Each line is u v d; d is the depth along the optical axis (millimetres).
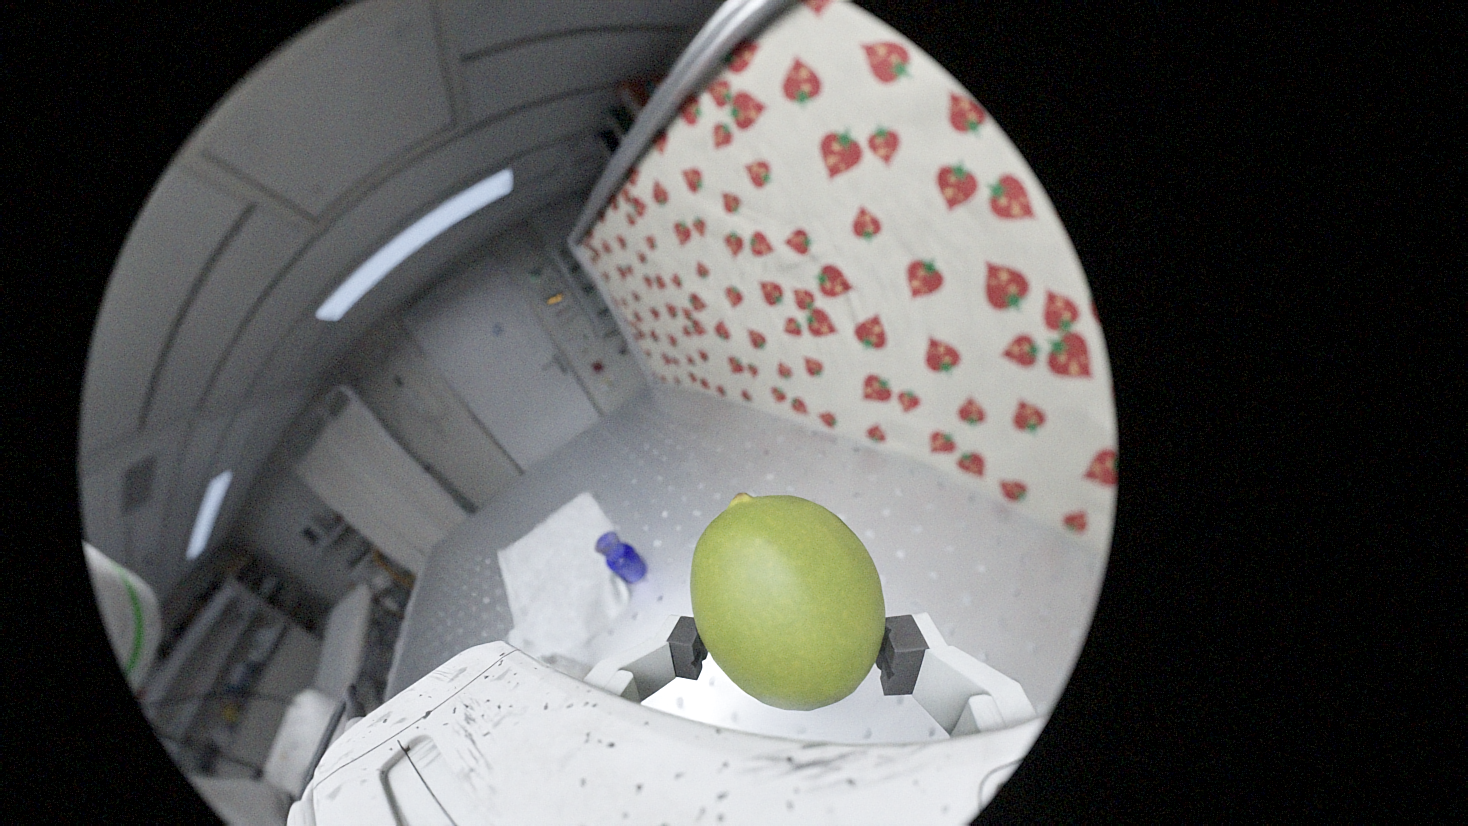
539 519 756
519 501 915
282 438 1427
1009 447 114
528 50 276
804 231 234
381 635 2162
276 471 1477
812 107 103
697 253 431
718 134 209
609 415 1066
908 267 150
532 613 474
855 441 366
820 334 324
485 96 395
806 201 201
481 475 2166
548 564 583
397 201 635
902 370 227
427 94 292
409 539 1575
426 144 466
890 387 257
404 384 1695
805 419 468
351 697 61
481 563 737
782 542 51
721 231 347
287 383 1022
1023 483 101
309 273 596
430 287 1483
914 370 210
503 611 535
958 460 191
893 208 123
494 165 790
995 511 137
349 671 864
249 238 275
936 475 229
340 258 673
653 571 432
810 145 142
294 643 1387
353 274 815
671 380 944
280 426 1279
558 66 371
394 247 863
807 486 374
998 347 96
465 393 1879
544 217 1471
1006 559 103
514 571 621
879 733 107
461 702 51
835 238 206
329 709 233
